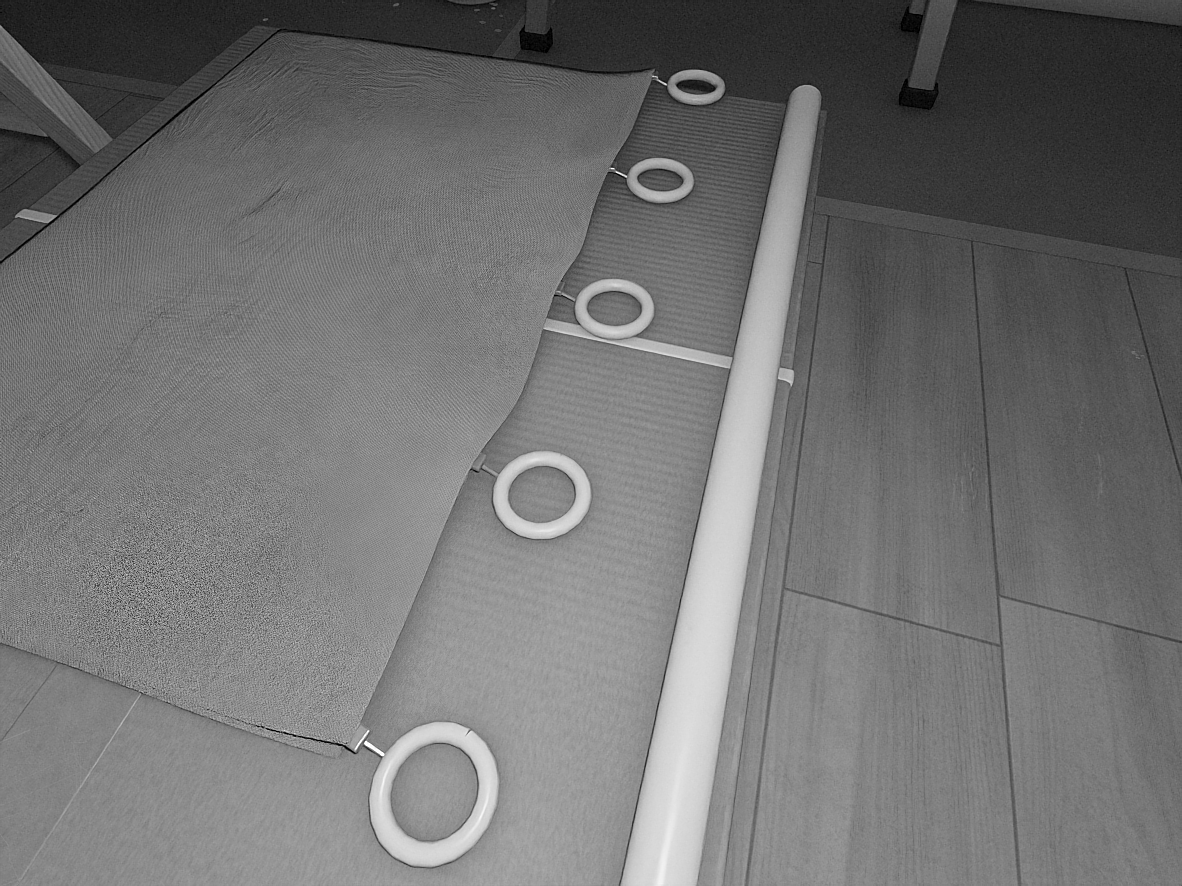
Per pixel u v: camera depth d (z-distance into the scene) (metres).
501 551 0.333
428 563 0.321
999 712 0.525
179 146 0.529
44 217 0.483
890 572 0.593
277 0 1.250
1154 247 0.852
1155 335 0.764
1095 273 0.824
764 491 0.354
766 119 0.566
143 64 1.108
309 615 0.307
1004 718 0.523
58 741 0.281
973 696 0.532
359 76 0.593
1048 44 1.168
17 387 0.387
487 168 0.515
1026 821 0.482
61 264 0.448
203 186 0.499
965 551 0.605
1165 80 1.098
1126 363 0.738
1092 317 0.780
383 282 0.440
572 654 0.304
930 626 0.565
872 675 0.541
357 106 0.566
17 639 0.301
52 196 0.498
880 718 0.522
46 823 0.264
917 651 0.553
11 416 0.375
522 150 0.529
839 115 1.029
